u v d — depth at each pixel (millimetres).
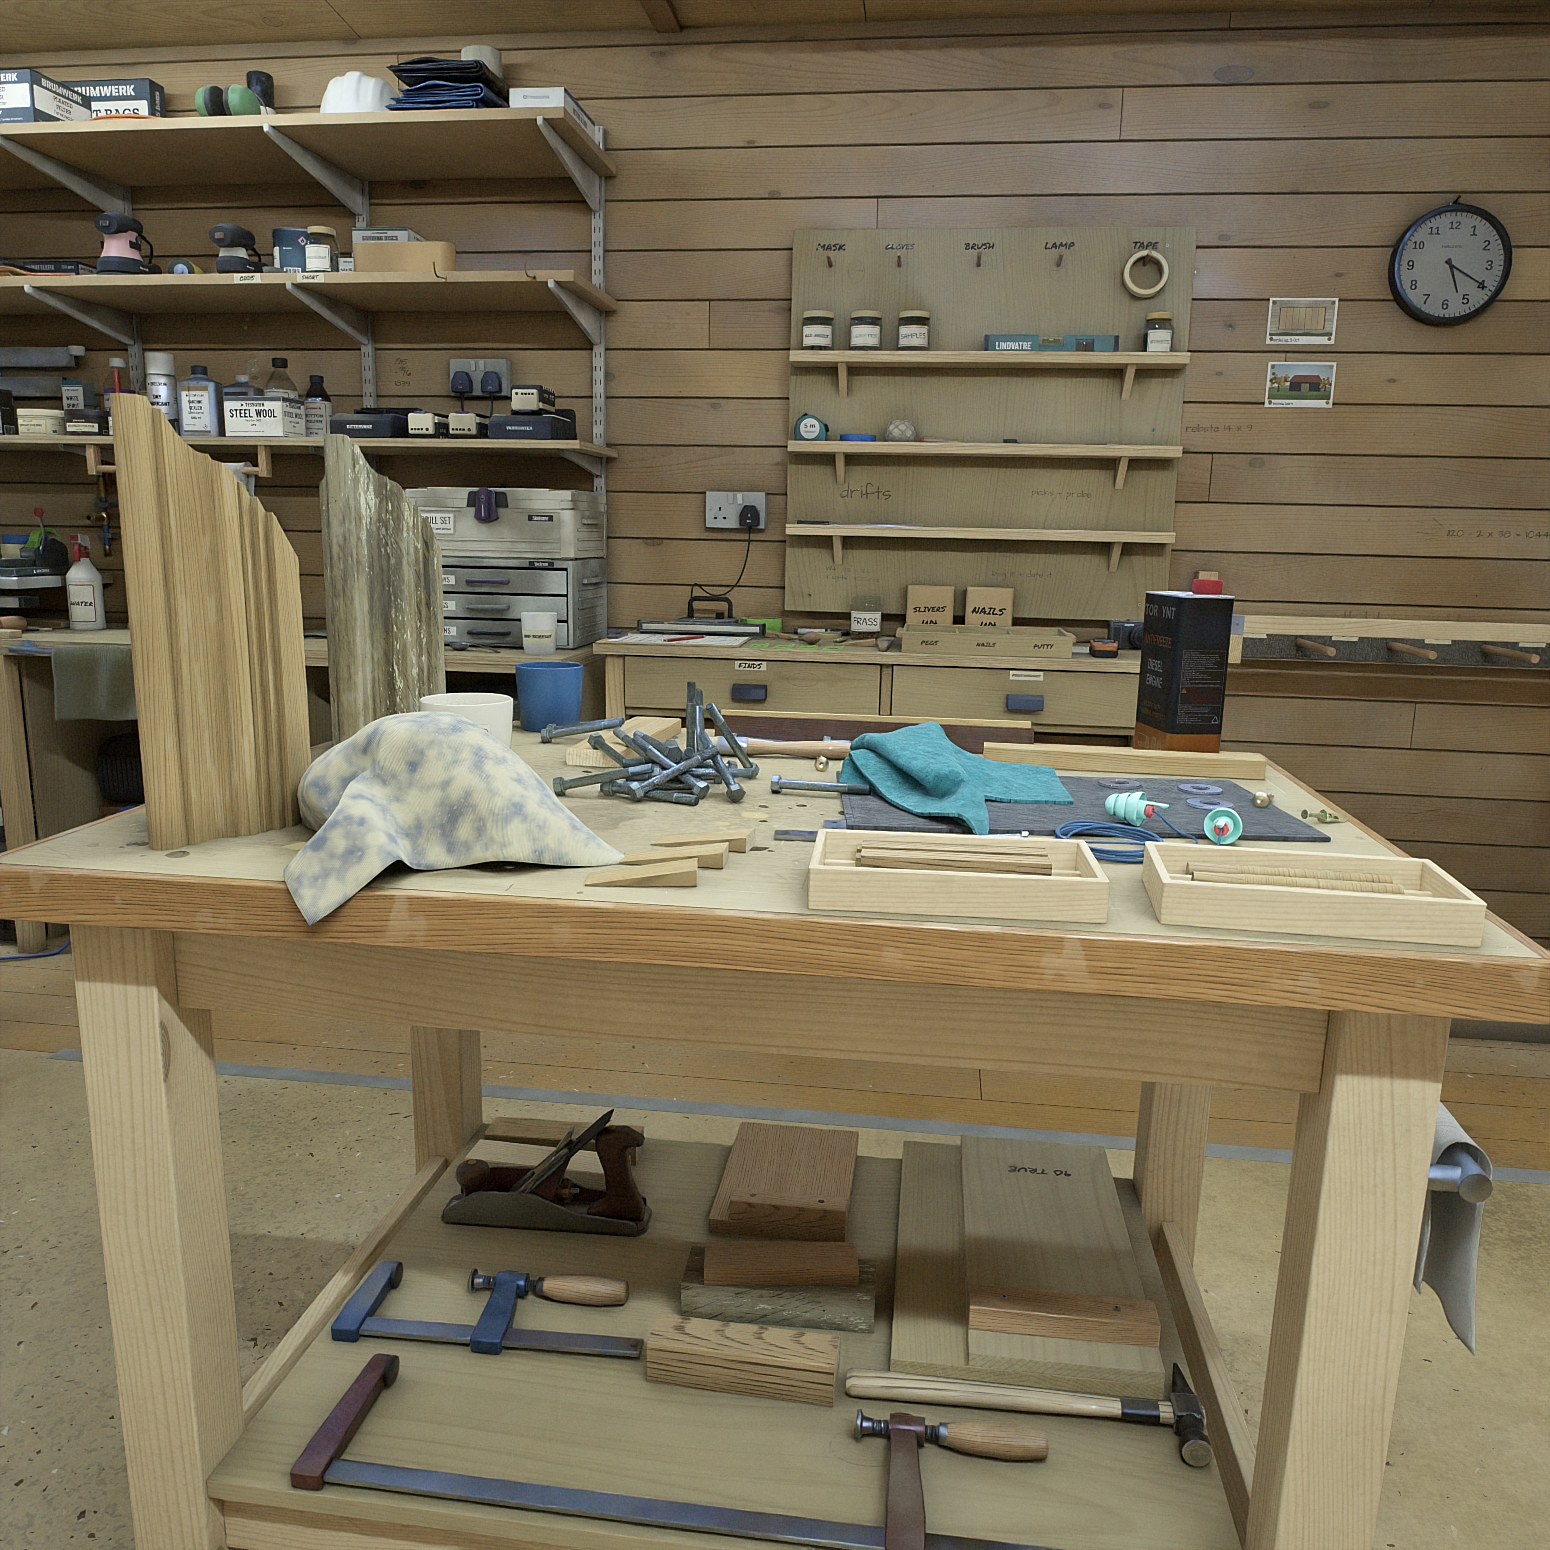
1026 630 2799
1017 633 2803
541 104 2540
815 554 2940
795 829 1042
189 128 2568
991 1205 1424
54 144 2690
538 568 3057
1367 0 2579
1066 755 1332
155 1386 1007
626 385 2982
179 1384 1003
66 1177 1952
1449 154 2647
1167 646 1354
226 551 935
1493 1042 2607
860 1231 1418
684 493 3019
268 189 3004
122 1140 963
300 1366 1168
